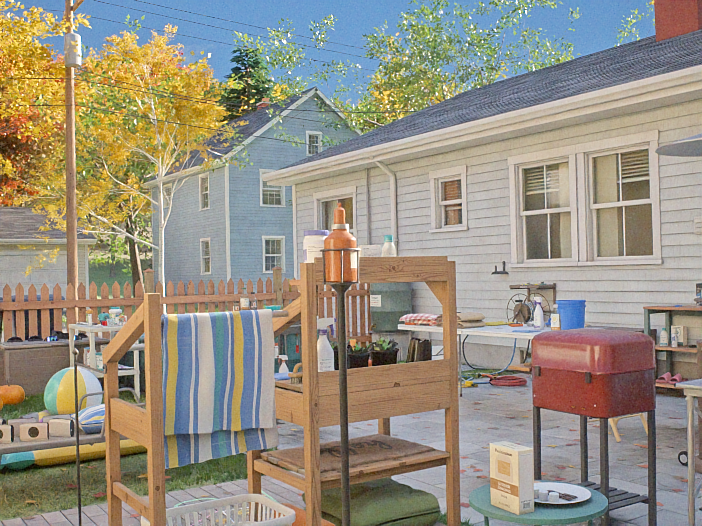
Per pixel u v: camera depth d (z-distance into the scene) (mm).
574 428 5987
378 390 3099
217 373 2870
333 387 2981
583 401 3378
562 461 4974
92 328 7633
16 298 8724
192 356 2797
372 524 3113
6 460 4926
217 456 2887
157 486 2589
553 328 6094
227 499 3152
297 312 2974
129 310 9439
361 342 11303
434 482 4566
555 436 5727
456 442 3313
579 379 3396
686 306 7280
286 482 3093
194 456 2841
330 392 2973
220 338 2874
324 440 5794
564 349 3469
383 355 3224
